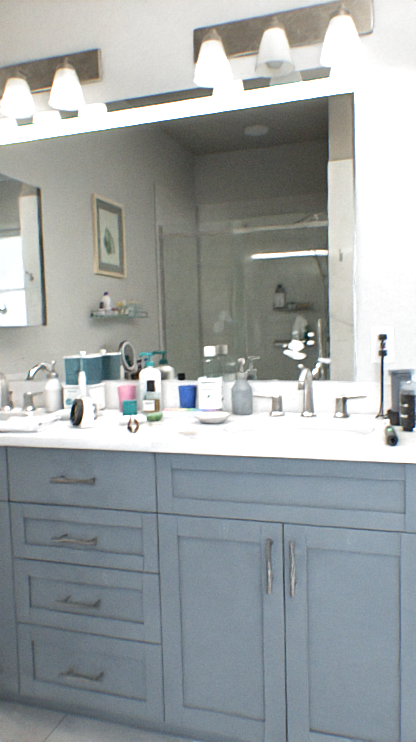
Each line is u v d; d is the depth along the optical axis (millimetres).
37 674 1741
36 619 1716
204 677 1569
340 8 1720
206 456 1507
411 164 1793
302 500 1445
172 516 1551
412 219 1805
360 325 1879
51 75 2126
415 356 1835
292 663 1480
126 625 1623
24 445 1650
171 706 1599
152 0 2007
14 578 1729
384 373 1868
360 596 1420
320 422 1803
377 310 1859
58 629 1695
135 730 1742
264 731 1519
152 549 1578
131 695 1645
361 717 1444
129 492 1585
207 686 1569
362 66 1813
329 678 1461
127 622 1621
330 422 1790
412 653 1384
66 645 1691
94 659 1674
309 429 1820
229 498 1505
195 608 1561
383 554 1394
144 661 1623
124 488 1589
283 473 1447
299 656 1472
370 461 1378
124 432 1657
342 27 1688
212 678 1562
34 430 1692
